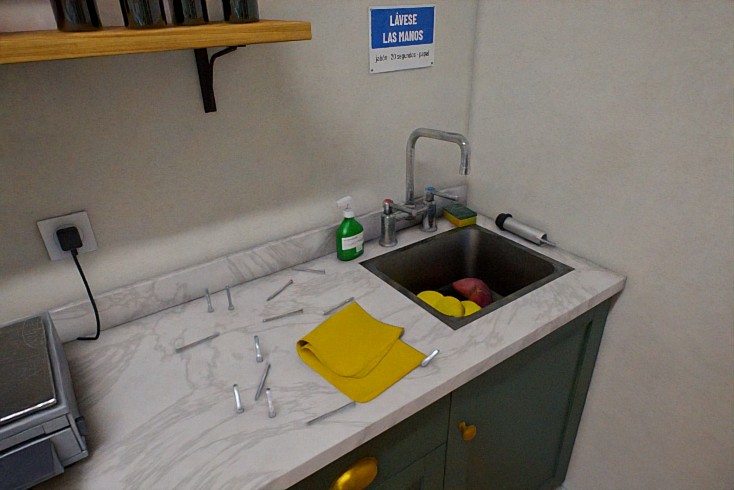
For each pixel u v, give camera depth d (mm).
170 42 696
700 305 1050
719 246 985
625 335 1223
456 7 1265
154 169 979
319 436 764
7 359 742
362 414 803
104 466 722
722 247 981
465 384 953
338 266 1242
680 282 1072
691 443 1158
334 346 910
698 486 1175
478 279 1385
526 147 1308
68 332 979
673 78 966
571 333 1172
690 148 978
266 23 788
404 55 1223
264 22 821
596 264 1224
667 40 955
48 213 898
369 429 787
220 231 1114
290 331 1006
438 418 942
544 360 1140
